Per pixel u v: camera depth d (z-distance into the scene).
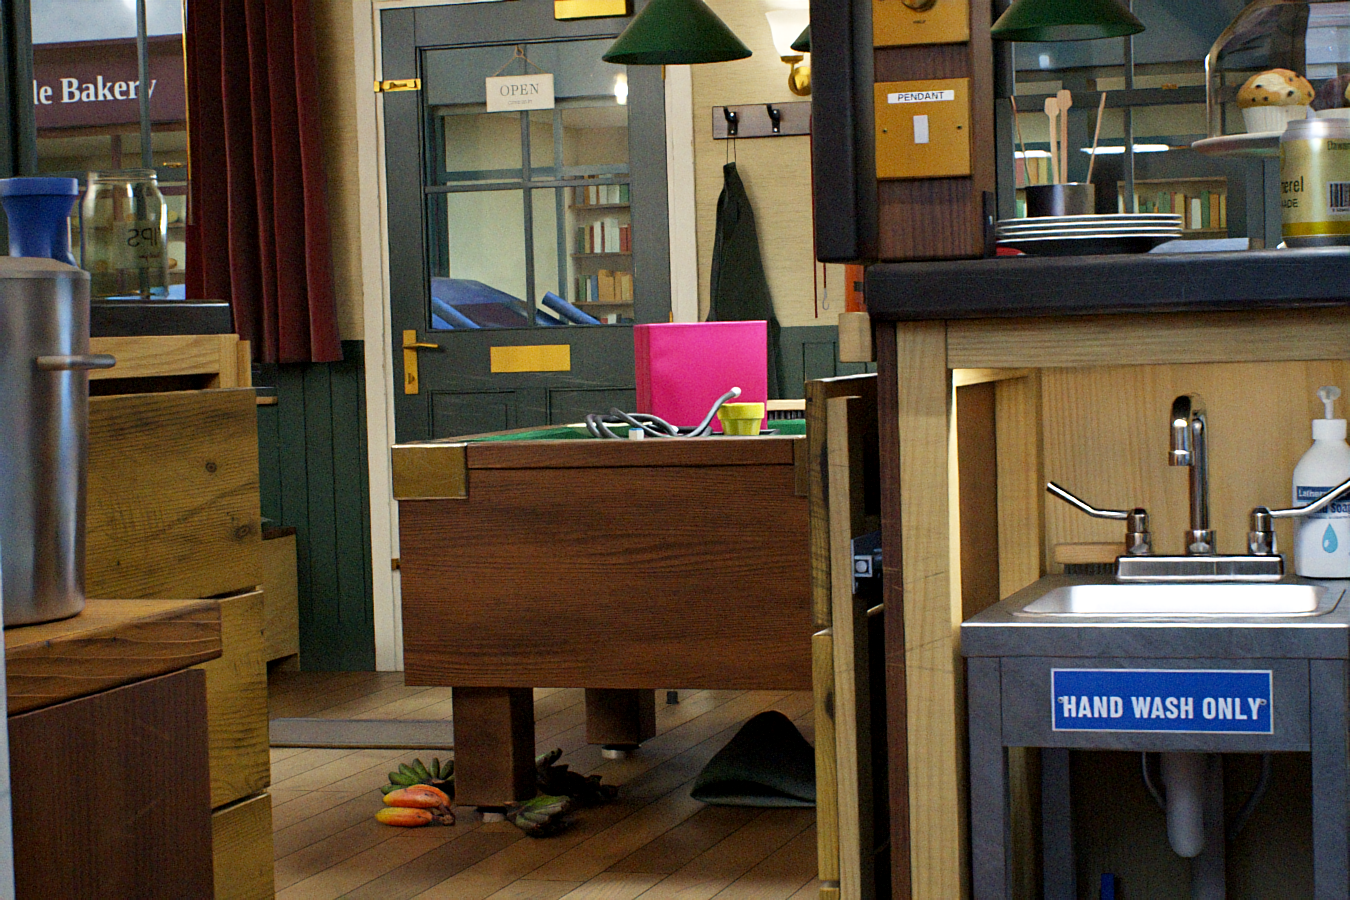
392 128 8.456
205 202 8.416
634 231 8.236
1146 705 2.361
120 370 2.920
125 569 2.825
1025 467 2.842
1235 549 2.825
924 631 2.413
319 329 8.359
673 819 5.811
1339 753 2.316
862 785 2.520
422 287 8.453
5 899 1.137
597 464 5.661
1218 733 2.345
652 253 8.223
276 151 8.353
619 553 5.667
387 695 7.971
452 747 6.880
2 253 8.985
